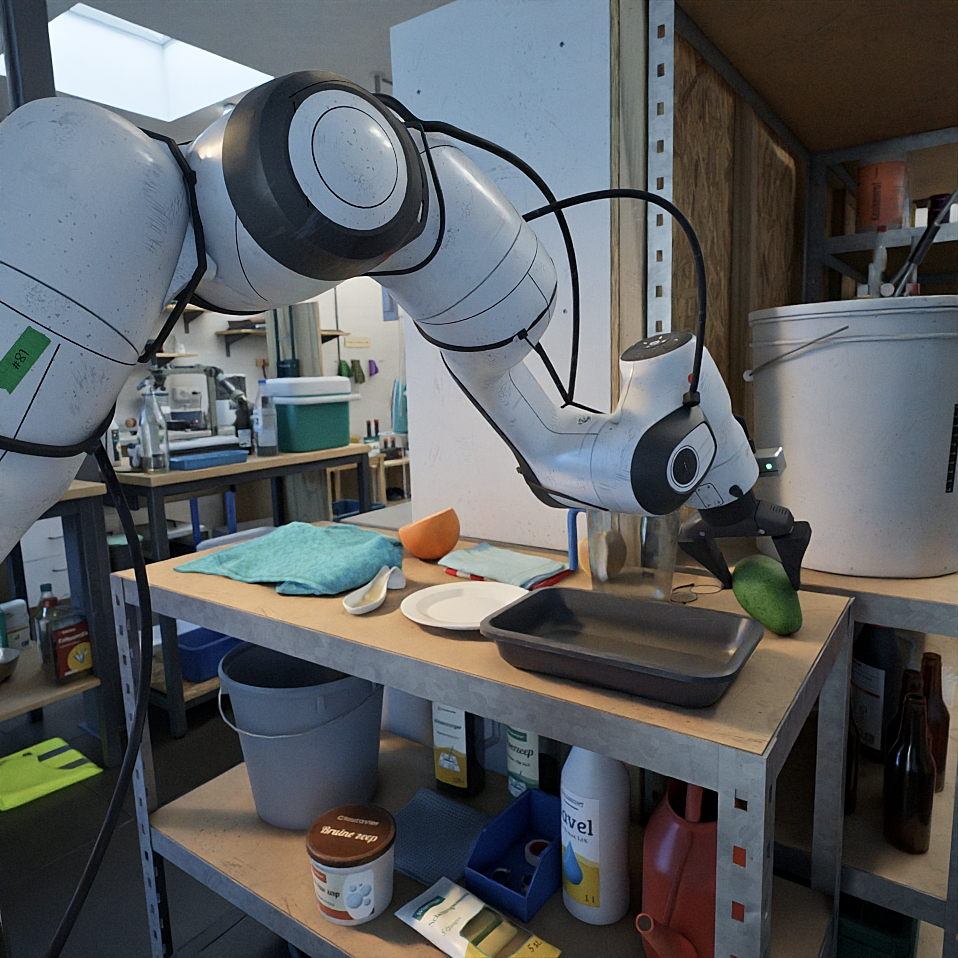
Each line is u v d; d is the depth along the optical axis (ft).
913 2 3.501
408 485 20.806
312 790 3.710
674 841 2.761
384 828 3.235
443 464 4.271
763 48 3.966
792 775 3.962
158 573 3.673
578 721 2.118
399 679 2.544
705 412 2.163
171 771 7.175
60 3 8.624
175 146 1.240
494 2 3.640
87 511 6.886
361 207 1.160
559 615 2.731
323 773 3.702
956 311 2.959
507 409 2.140
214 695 8.140
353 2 8.817
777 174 5.752
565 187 3.554
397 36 4.025
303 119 1.102
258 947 3.930
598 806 2.977
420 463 4.378
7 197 1.020
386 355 20.932
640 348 2.194
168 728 8.057
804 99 4.767
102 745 7.267
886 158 6.003
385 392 20.998
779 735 1.938
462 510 4.236
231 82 11.583
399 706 4.796
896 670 3.952
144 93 12.314
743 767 1.831
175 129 13.122
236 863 3.533
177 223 1.213
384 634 2.721
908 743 4.250
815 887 3.238
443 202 1.457
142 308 1.167
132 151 1.123
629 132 3.319
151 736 7.889
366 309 20.144
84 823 6.376
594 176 3.457
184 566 3.732
